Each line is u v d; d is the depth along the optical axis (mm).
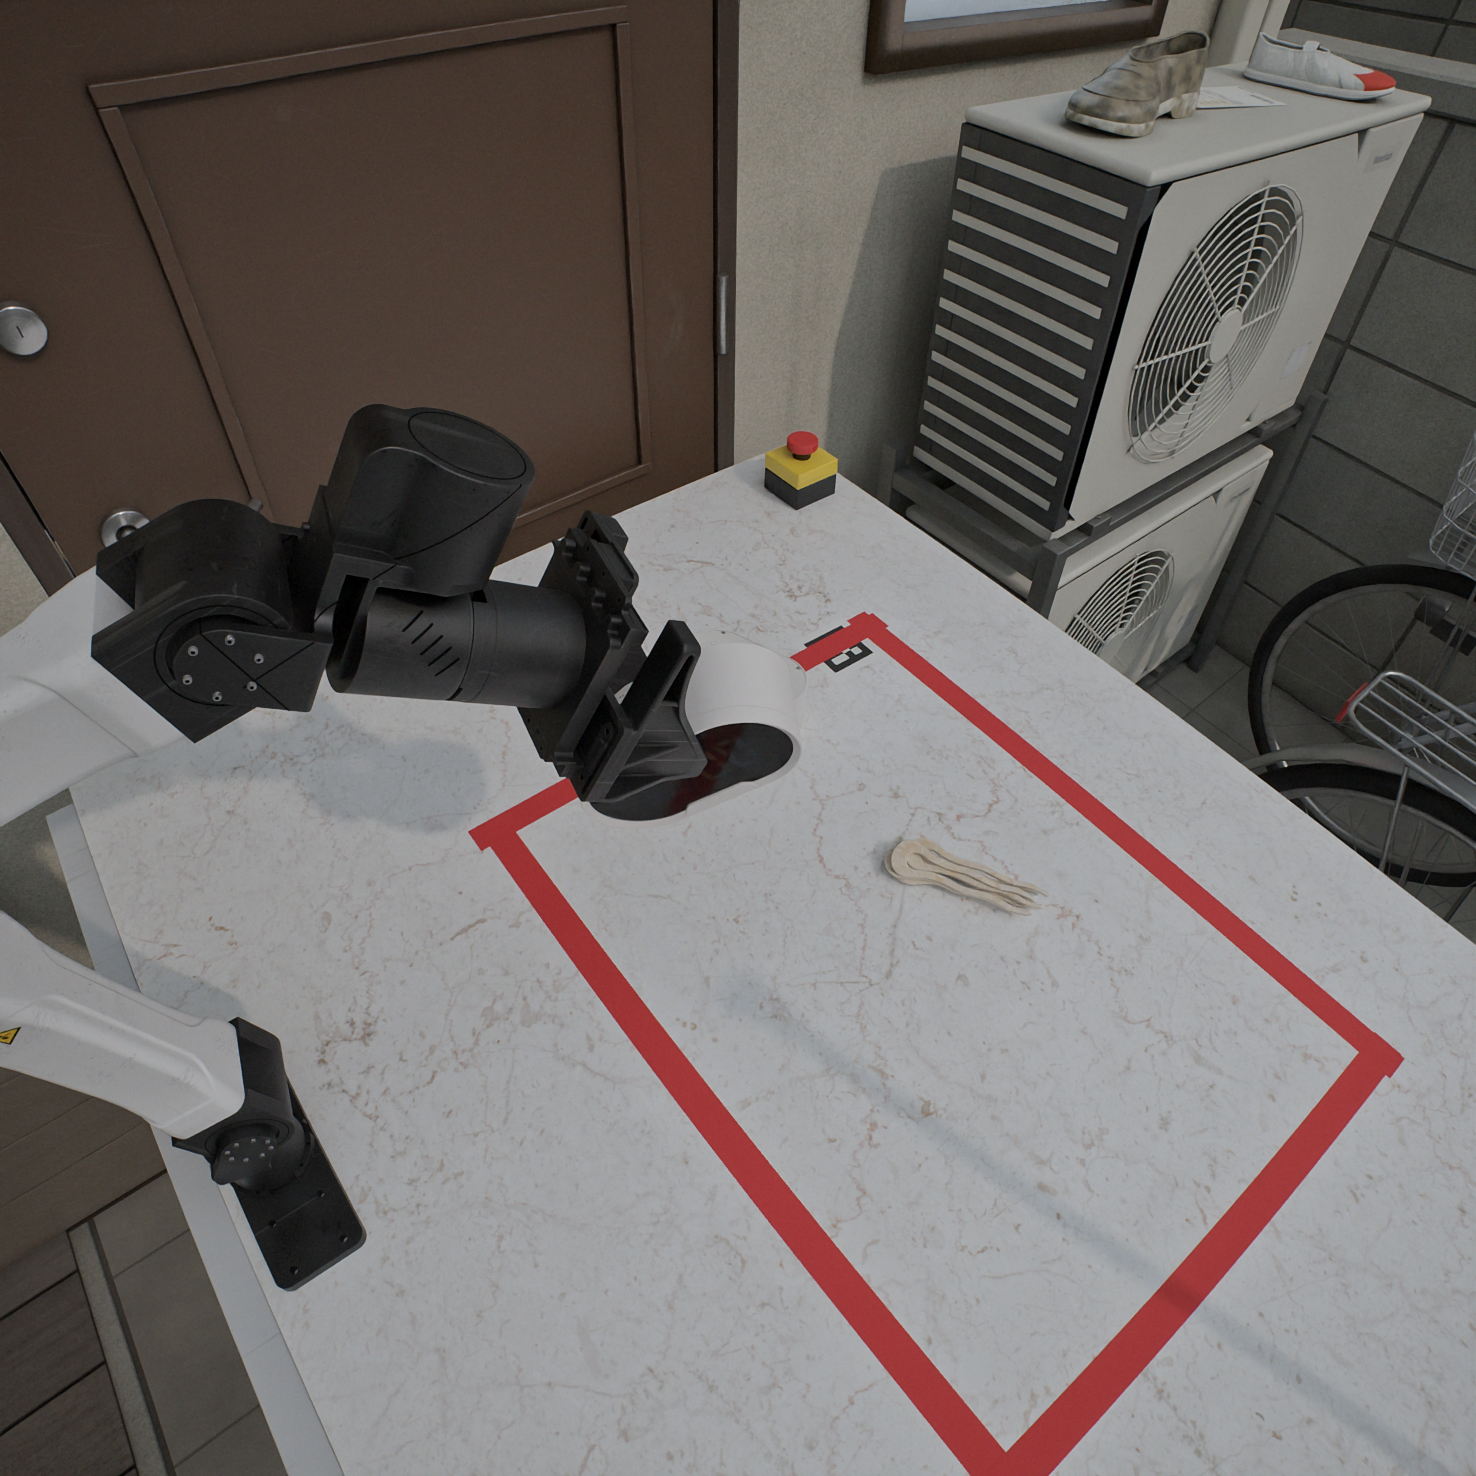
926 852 871
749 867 882
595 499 1321
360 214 883
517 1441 577
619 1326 627
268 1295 626
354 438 341
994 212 1181
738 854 891
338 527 344
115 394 837
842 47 1094
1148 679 2148
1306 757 1290
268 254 851
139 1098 525
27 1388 1233
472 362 1068
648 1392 600
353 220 882
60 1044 464
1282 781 1346
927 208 1359
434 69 840
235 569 337
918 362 1571
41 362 781
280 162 808
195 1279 1340
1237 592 2086
